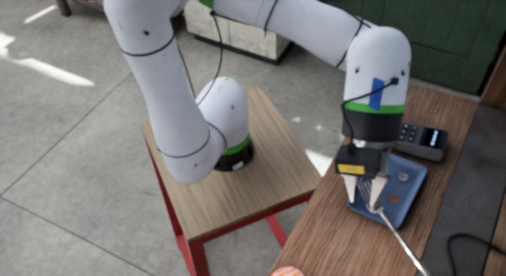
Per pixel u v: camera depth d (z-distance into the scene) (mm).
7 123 2660
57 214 2268
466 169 1214
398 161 1231
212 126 1190
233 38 2829
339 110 2607
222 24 2796
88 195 2328
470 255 1069
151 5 868
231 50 2968
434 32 2492
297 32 971
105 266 2086
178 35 3098
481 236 1097
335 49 957
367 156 805
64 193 2343
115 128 2601
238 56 2939
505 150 1247
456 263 1059
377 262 1066
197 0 1005
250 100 1580
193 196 1346
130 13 854
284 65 2865
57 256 2130
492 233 1118
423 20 2478
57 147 2533
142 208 2264
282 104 2658
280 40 2730
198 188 1363
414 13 2478
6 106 2745
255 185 1360
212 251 2103
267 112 1542
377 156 803
